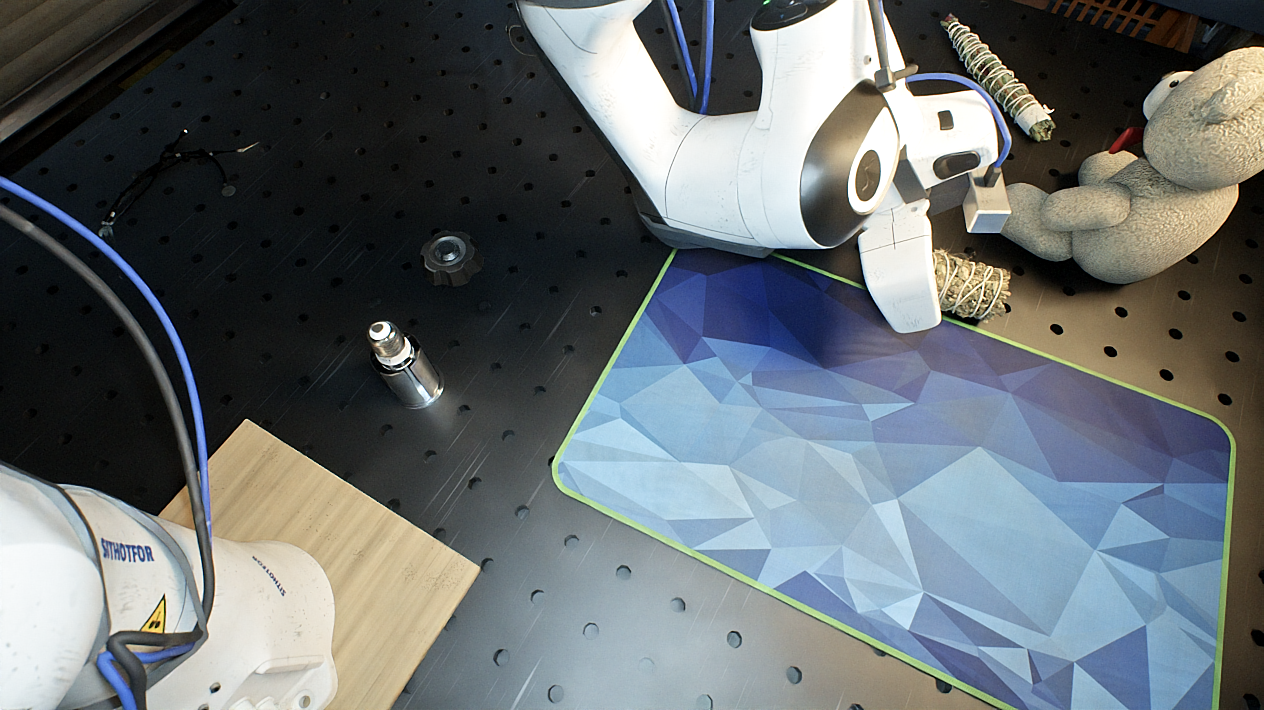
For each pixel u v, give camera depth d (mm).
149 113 812
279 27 886
